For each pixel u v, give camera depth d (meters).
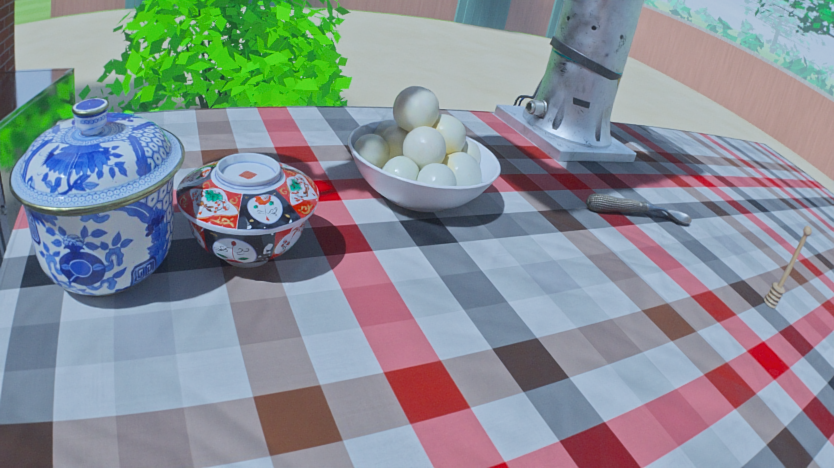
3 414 0.231
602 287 0.486
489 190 0.613
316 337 0.359
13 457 0.212
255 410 0.296
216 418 0.284
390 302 0.407
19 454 0.216
